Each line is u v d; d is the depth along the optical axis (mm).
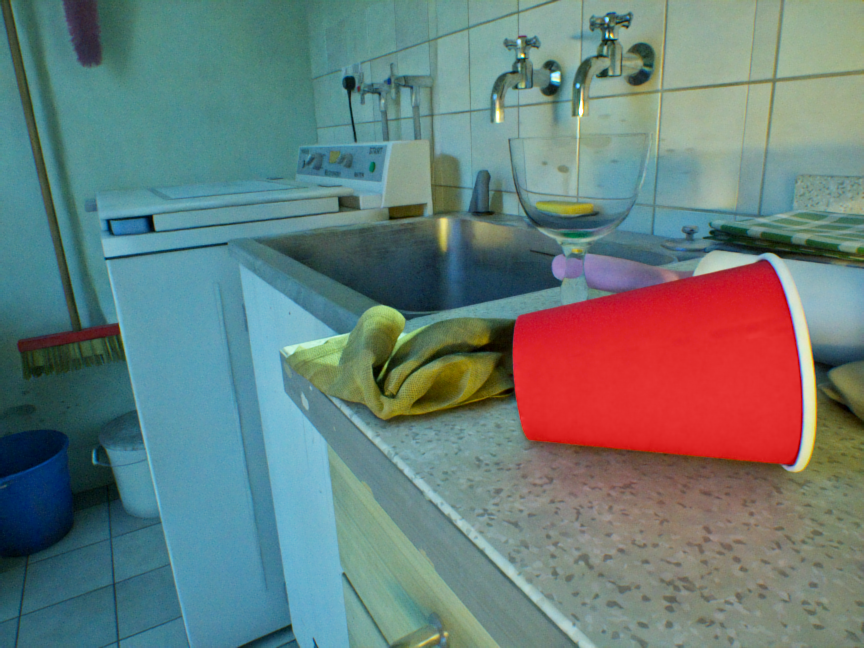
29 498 1478
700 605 154
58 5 1498
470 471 223
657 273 373
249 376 1064
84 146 1603
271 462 1022
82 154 1605
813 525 183
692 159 745
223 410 1054
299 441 805
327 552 784
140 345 957
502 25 1018
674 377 193
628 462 223
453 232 1083
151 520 1658
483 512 198
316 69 1822
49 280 1636
